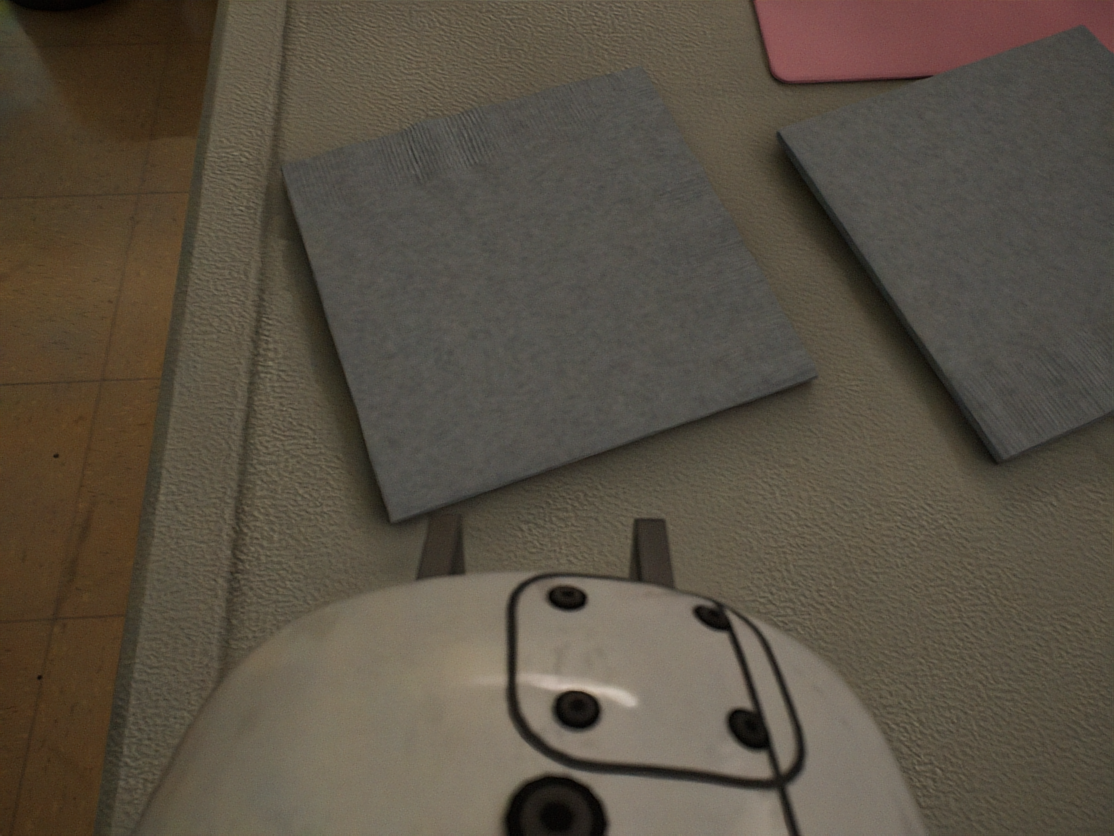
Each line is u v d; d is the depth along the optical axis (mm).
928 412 234
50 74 1277
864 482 225
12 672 902
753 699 68
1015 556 217
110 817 187
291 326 243
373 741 62
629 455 227
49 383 1051
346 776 60
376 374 230
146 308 1101
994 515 221
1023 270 248
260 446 226
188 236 257
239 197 262
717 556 215
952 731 198
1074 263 250
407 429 223
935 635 208
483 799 57
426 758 60
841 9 302
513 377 230
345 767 60
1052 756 196
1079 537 219
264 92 281
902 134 269
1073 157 267
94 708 887
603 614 73
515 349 234
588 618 72
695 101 283
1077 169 265
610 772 59
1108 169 265
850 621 209
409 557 214
